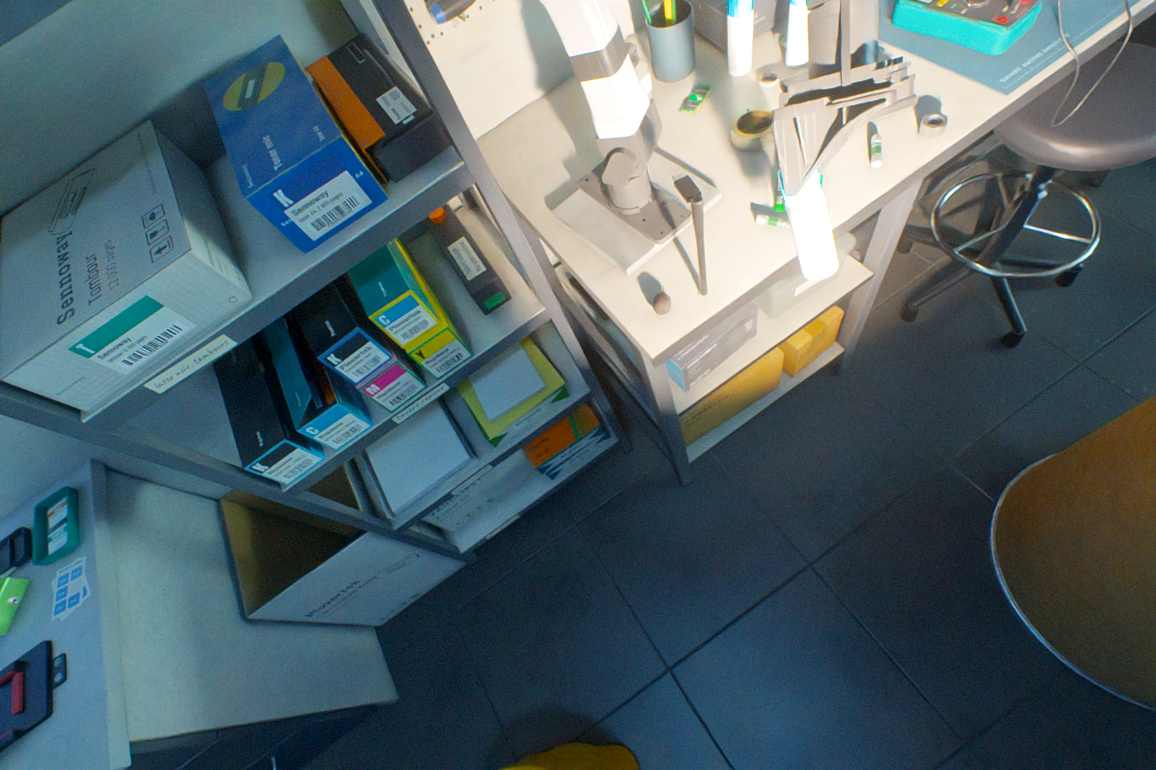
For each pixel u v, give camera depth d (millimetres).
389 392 866
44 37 634
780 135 511
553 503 1602
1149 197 1526
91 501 1006
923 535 1309
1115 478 863
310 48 780
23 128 680
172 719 890
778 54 896
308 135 583
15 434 952
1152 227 1487
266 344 991
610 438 1515
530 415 1188
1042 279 1505
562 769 990
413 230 1087
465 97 951
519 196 913
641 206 794
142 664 904
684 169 821
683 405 1093
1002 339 1455
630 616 1406
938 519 1315
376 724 1458
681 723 1272
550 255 1349
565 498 1598
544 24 933
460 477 1203
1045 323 1451
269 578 1283
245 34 730
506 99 994
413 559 1374
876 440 1435
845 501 1389
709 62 934
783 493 1439
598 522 1540
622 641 1385
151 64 701
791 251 720
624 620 1406
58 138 704
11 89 650
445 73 904
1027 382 1398
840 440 1460
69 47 651
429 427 1244
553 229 857
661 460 1571
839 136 479
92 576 925
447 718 1416
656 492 1533
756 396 1361
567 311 1447
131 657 895
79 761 779
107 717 799
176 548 1122
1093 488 915
